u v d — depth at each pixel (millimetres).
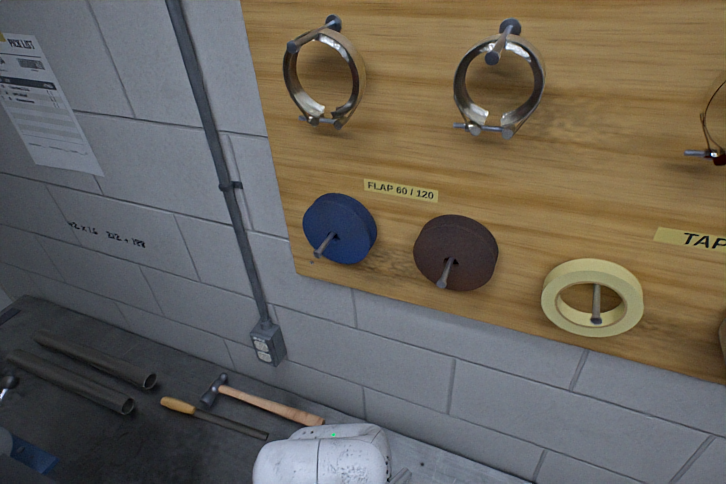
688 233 498
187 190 855
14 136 990
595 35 422
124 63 721
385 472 548
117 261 1155
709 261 508
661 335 593
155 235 1001
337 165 642
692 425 695
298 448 556
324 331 956
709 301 537
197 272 1024
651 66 419
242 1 547
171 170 838
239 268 943
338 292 855
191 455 1045
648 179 480
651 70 421
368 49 519
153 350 1302
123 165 890
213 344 1221
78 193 1027
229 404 1145
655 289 556
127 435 1096
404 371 926
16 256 1417
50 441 1099
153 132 794
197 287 1066
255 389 1175
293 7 526
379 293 774
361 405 1089
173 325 1253
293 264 859
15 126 956
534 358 747
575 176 511
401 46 502
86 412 1155
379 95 549
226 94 674
